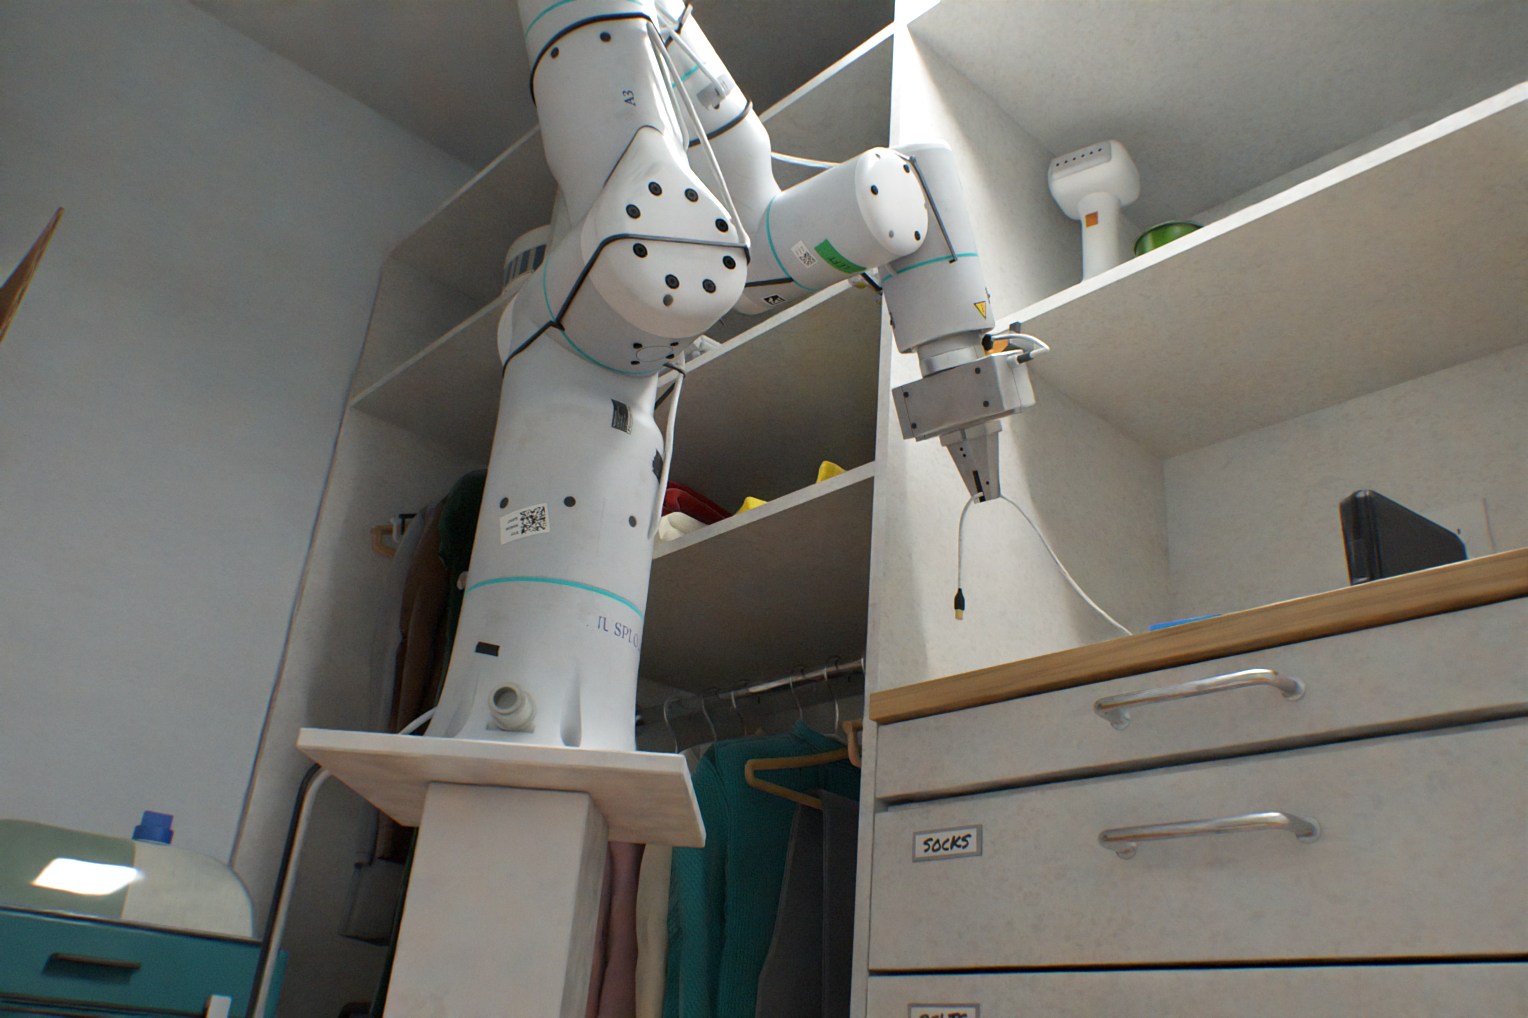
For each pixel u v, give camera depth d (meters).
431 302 2.765
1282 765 0.882
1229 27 1.529
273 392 2.488
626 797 0.778
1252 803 0.888
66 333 2.244
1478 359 1.459
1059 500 1.516
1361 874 0.818
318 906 2.248
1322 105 1.632
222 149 2.552
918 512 1.314
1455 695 0.814
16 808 1.996
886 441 1.312
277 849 2.225
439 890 0.746
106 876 1.636
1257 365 1.505
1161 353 1.496
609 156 0.896
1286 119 1.659
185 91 2.529
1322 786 0.856
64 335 2.240
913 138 1.504
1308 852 0.848
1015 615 1.387
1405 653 0.847
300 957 2.203
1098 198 1.608
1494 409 1.425
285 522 2.434
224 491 2.366
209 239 2.480
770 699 2.057
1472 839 0.778
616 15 0.926
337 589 2.434
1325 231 1.277
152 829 1.766
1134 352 1.499
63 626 2.113
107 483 2.224
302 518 2.460
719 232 0.902
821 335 1.640
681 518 1.706
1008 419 1.484
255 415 2.449
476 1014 0.716
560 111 0.918
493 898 0.744
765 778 1.490
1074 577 1.493
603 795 0.778
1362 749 0.845
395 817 0.894
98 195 2.350
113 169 2.383
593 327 0.895
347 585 2.450
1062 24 1.543
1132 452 1.678
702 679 1.986
